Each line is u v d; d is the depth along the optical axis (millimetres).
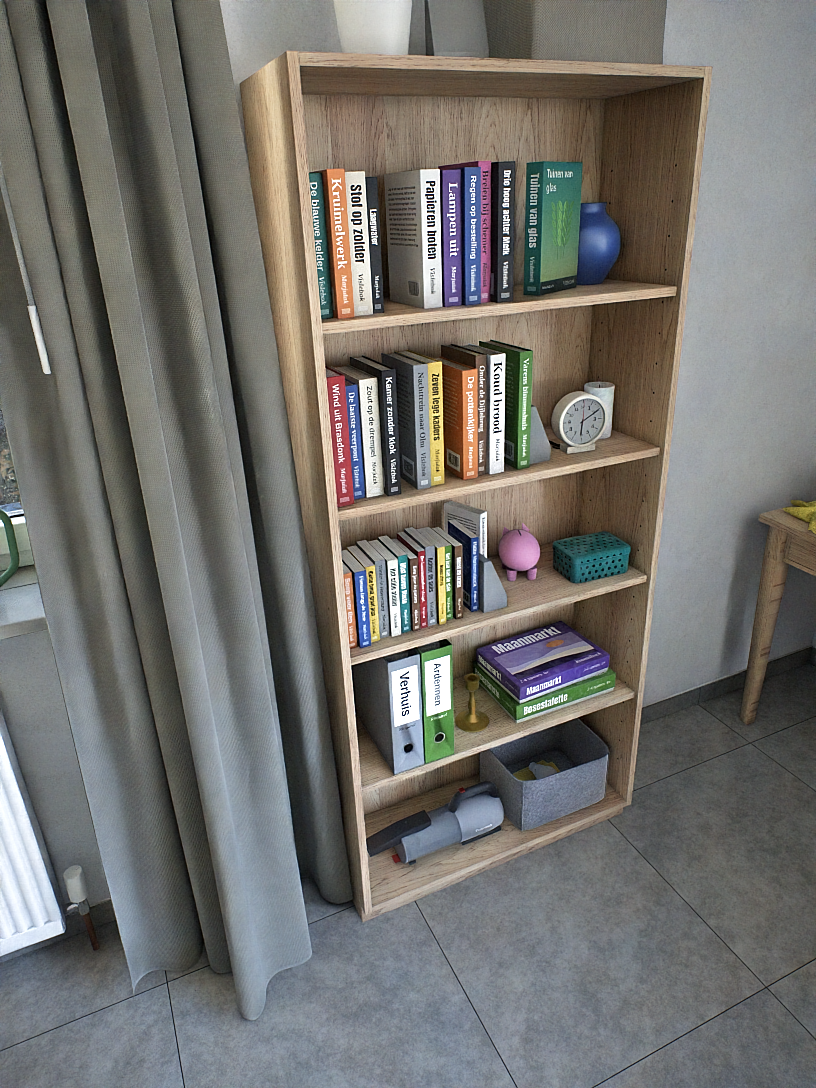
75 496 1207
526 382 1475
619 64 1268
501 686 1866
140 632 1312
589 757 2111
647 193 1526
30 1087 1513
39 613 1372
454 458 1516
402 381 1418
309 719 1592
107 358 1129
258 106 1229
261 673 1398
